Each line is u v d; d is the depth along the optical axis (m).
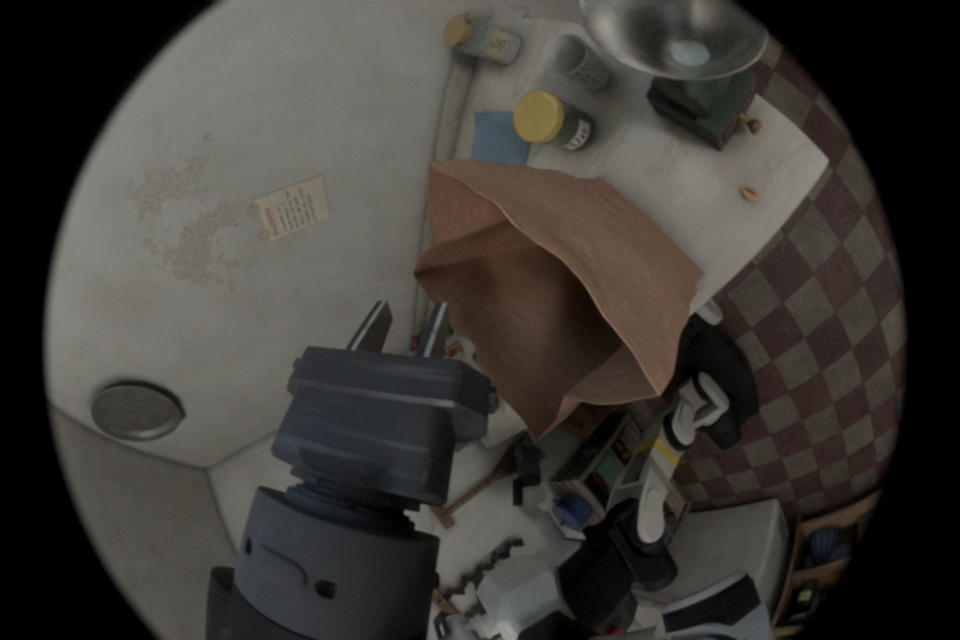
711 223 0.244
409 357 0.116
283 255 0.539
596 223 0.202
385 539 0.061
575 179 0.288
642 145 0.267
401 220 0.729
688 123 0.172
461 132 0.540
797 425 0.515
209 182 0.260
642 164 0.286
